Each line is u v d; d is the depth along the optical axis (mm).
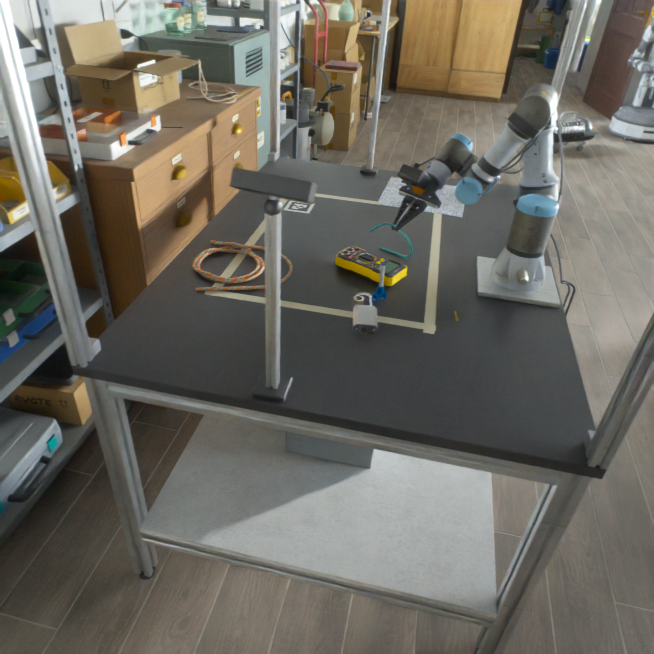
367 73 5753
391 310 1249
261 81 2731
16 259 1753
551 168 1312
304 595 1453
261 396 984
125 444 1201
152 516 1357
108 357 1062
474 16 5879
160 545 1350
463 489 1472
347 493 1443
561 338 1190
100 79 1733
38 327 1507
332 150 4585
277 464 1511
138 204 1561
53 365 1749
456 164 1386
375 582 1245
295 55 3383
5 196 1374
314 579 1287
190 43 2349
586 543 1624
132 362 1053
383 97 6178
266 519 1366
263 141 2923
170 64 1920
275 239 821
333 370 1063
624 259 3179
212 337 1131
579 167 4535
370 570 1268
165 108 1988
